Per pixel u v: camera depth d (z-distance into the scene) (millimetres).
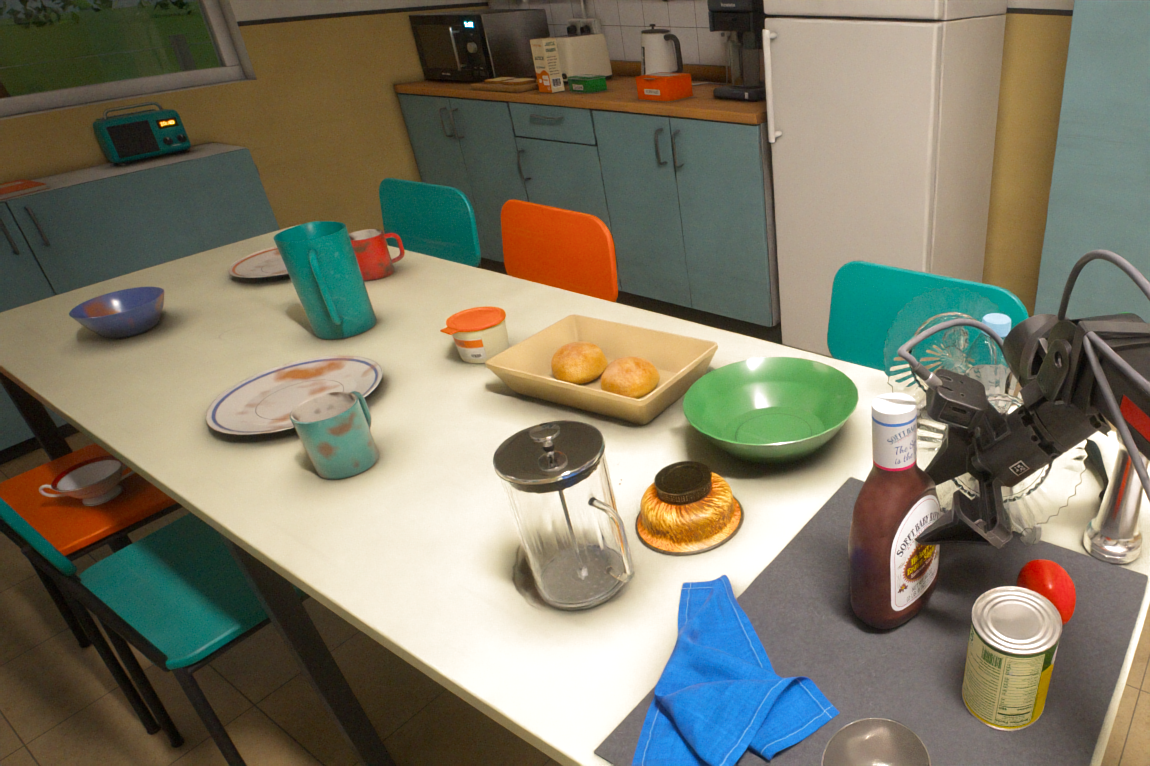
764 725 634
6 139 2268
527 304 1461
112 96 2544
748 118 2489
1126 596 778
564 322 1252
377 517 894
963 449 735
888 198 2375
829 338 1433
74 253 2287
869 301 1364
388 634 736
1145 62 1961
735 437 1029
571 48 3086
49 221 2209
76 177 2339
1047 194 2735
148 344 1323
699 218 2814
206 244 2615
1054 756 620
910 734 524
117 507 1367
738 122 2517
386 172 3430
